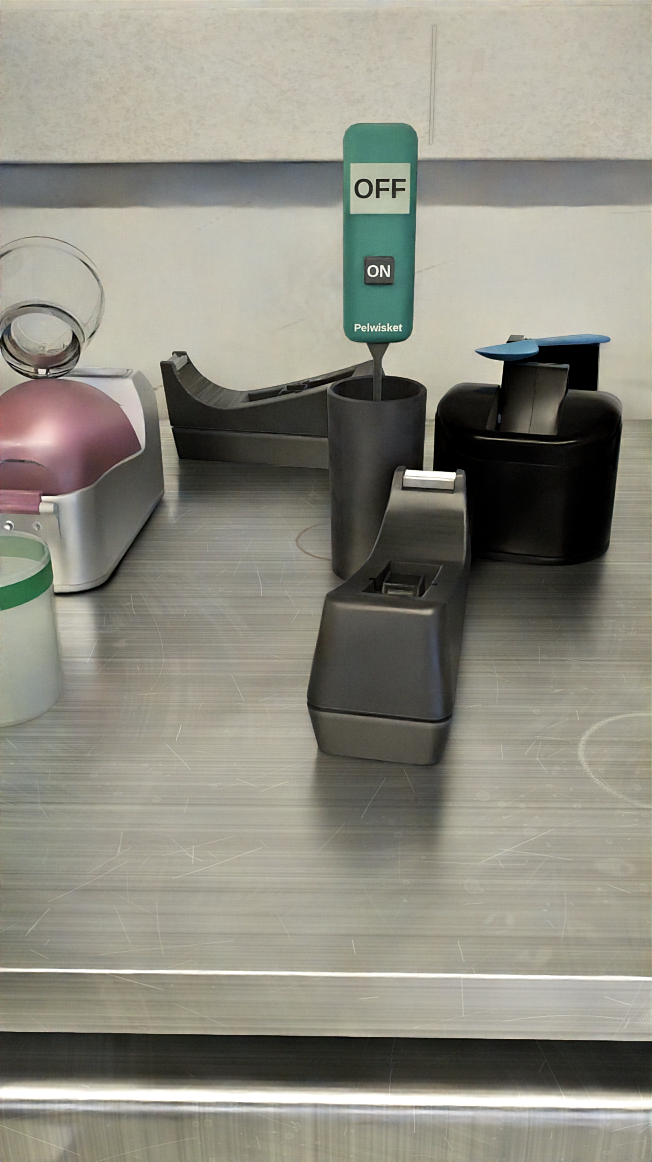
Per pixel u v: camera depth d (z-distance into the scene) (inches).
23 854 16.08
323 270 33.84
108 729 19.11
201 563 25.49
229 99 29.87
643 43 29.01
